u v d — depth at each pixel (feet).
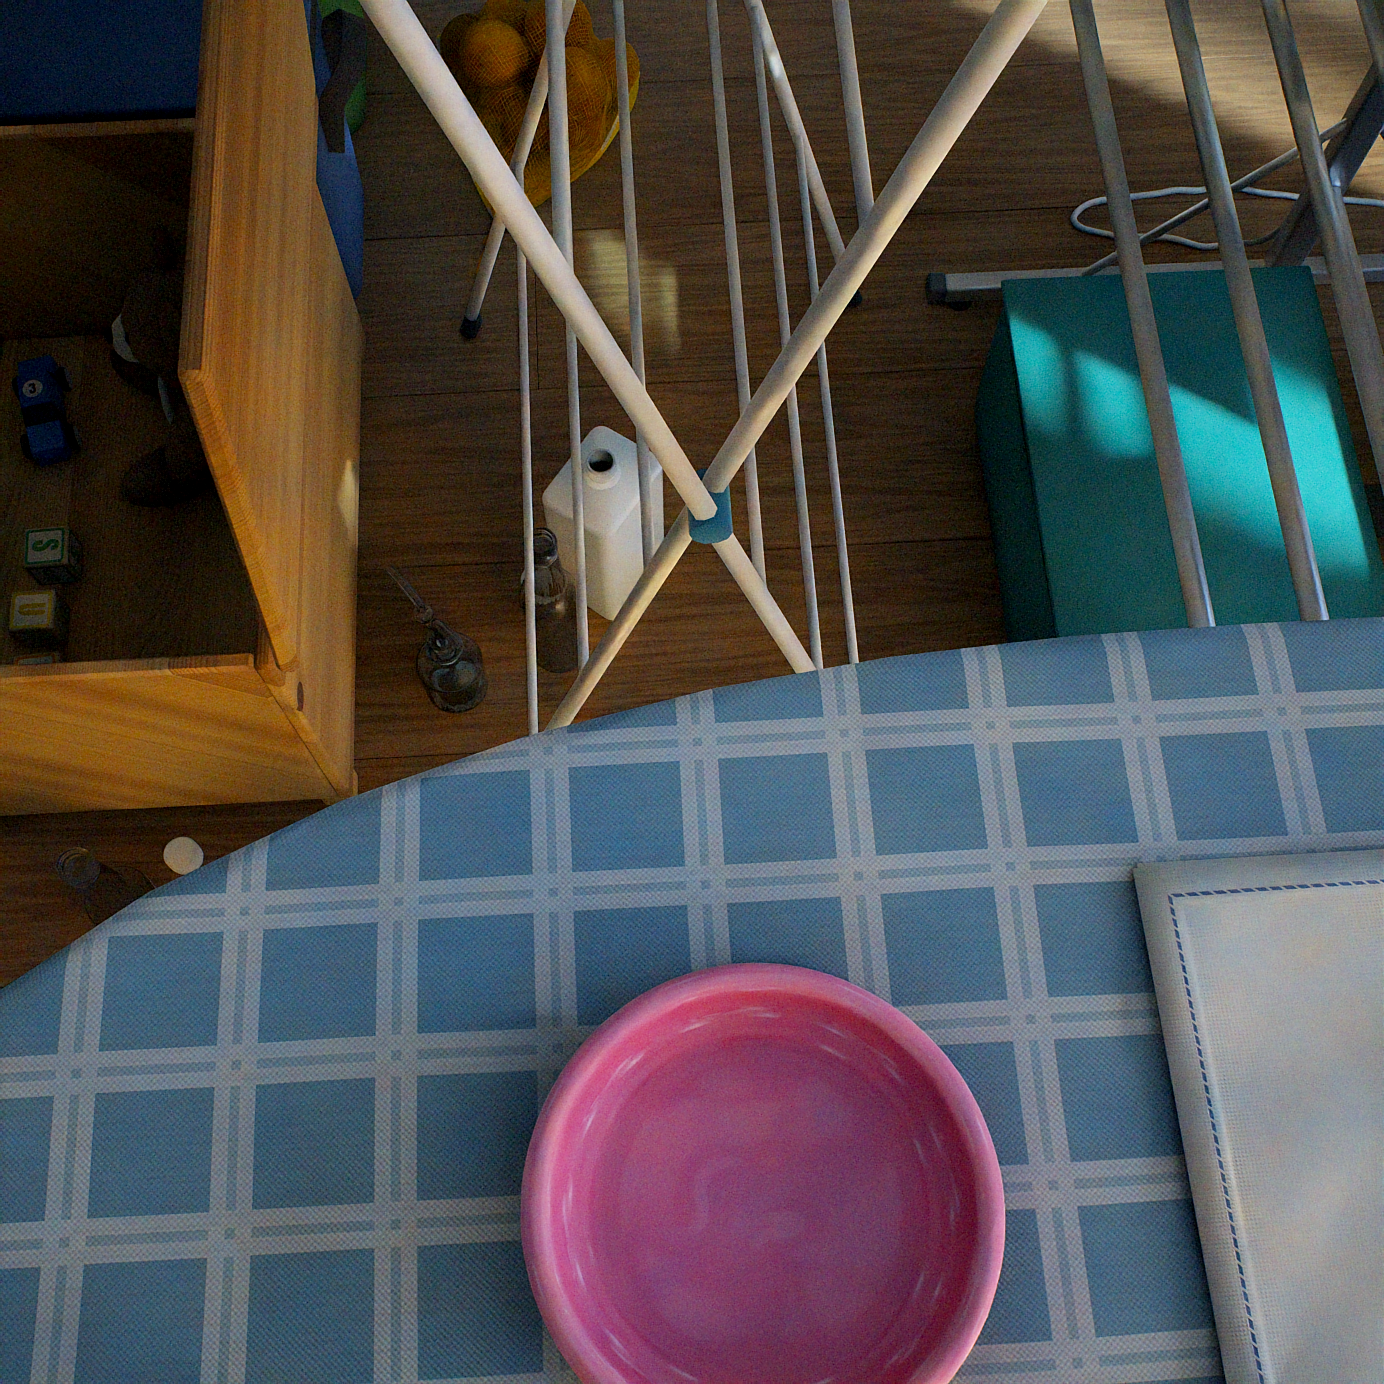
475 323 5.164
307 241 3.936
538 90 4.206
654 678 4.789
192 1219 1.408
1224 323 4.568
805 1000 1.397
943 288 5.172
